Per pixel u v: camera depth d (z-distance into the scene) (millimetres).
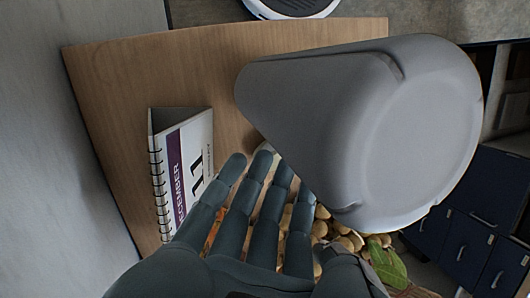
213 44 250
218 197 118
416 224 1562
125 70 235
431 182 67
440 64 52
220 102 273
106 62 228
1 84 144
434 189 69
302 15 860
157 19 712
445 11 1289
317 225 298
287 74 92
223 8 1009
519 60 890
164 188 155
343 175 55
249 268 79
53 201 178
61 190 190
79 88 228
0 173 134
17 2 165
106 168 263
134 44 229
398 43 50
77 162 221
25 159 157
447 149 64
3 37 150
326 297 51
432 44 51
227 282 63
